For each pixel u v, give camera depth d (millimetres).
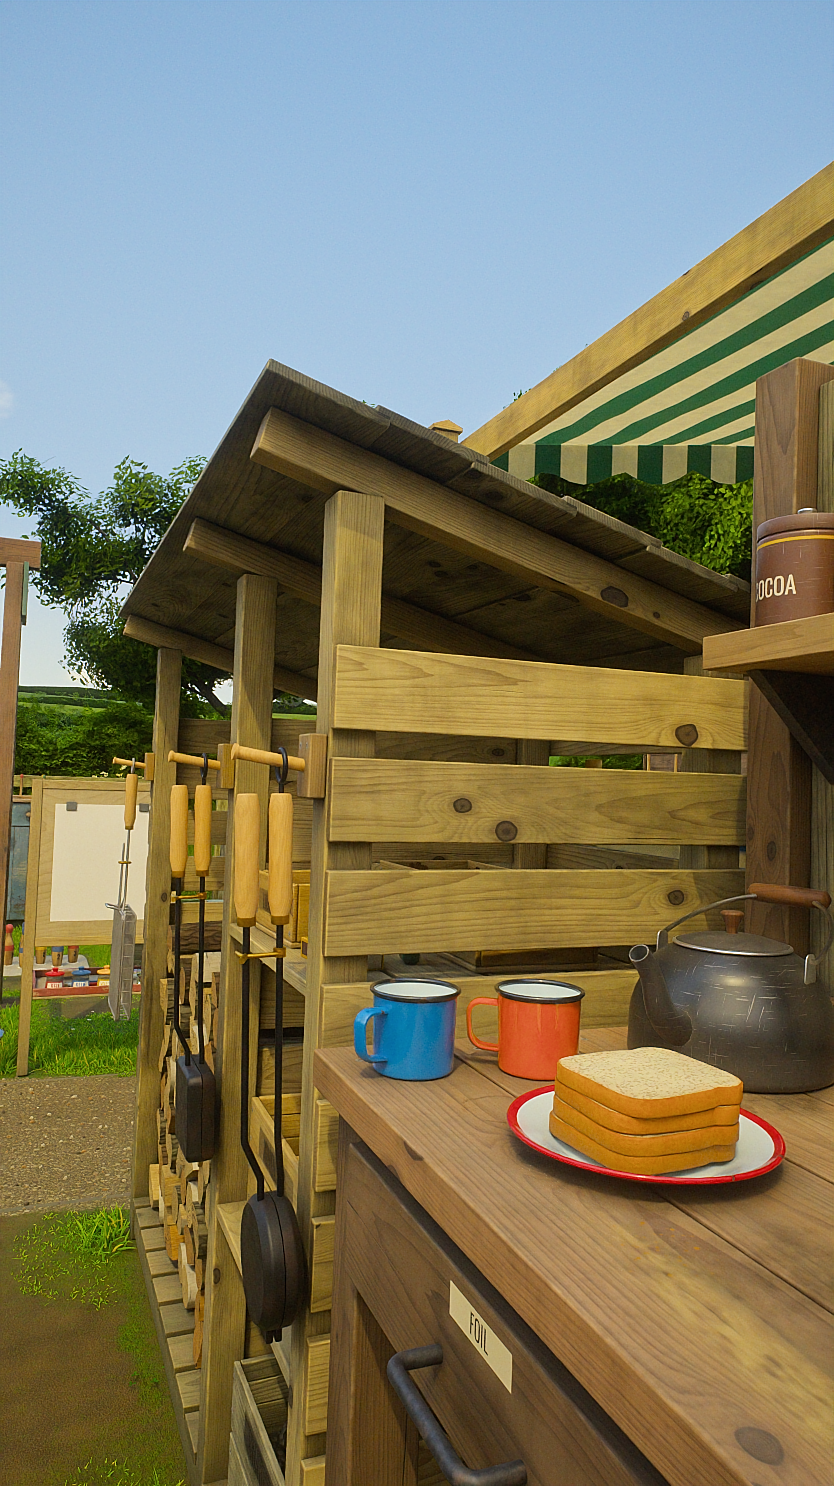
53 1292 2127
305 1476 982
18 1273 2202
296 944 1273
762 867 1116
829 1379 447
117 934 2382
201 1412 1470
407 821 1044
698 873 1186
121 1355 1908
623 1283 524
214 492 1352
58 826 3816
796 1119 798
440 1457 568
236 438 1143
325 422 1031
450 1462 561
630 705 1156
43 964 5586
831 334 2101
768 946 924
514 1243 564
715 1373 448
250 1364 1402
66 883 3783
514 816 1093
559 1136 710
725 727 1208
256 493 1307
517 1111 737
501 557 1127
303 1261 1022
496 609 1505
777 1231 594
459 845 1643
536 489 1065
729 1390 436
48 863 3775
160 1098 2405
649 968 854
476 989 1069
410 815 1045
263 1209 1000
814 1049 871
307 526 1397
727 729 1209
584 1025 1119
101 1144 2964
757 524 1152
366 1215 823
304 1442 1000
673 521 18258
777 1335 481
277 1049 1026
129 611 2399
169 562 1808
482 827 1077
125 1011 2388
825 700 1042
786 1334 482
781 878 1087
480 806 1077
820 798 1080
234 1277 1462
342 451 1052
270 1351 1499
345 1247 869
